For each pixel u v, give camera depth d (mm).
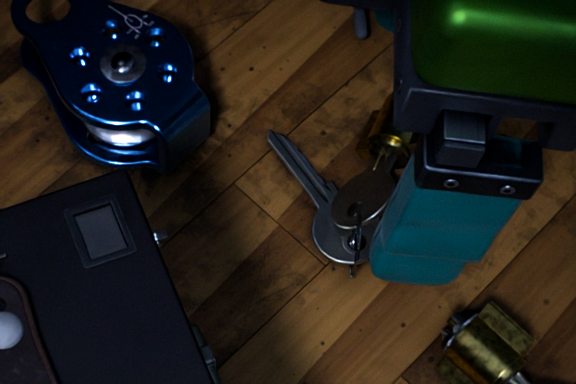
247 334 420
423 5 287
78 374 294
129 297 302
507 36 275
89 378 294
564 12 276
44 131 446
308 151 447
